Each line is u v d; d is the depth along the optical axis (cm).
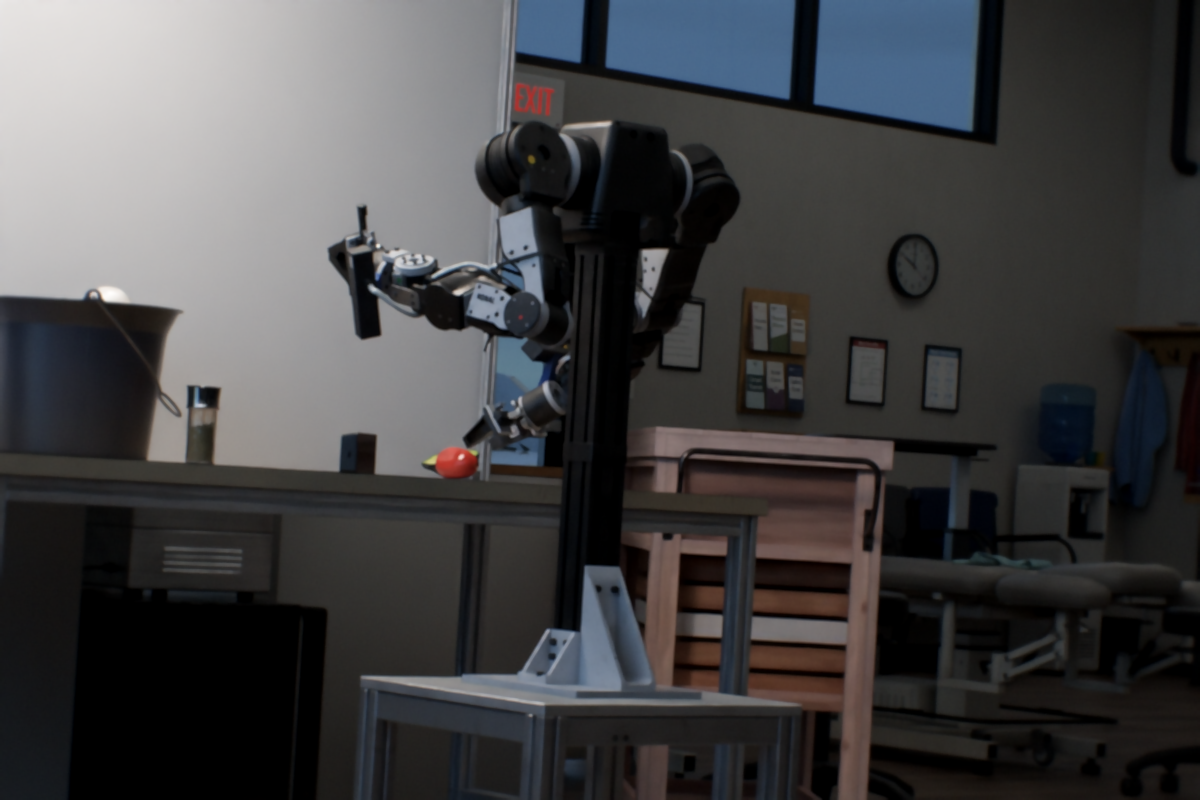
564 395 467.0
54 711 530.5
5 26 481.3
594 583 418.2
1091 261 1539.2
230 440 508.8
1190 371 1524.0
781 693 571.8
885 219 1445.1
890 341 1448.7
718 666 601.1
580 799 745.2
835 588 601.0
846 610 574.9
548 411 463.2
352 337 523.9
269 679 570.4
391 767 422.2
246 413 510.7
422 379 533.4
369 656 620.9
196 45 503.3
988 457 1493.5
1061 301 1525.4
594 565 419.9
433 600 627.5
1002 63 1494.7
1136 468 1534.2
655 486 568.8
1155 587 869.6
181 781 558.5
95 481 410.1
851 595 569.8
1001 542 1500.6
